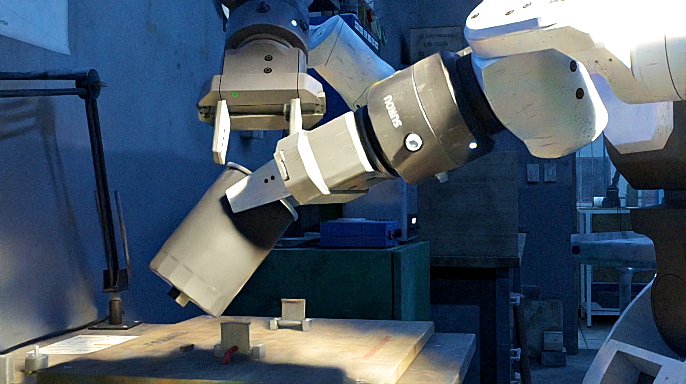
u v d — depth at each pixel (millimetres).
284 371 865
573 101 556
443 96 558
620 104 807
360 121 601
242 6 795
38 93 1046
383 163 602
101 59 1374
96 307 1349
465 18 5252
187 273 620
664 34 462
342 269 1748
